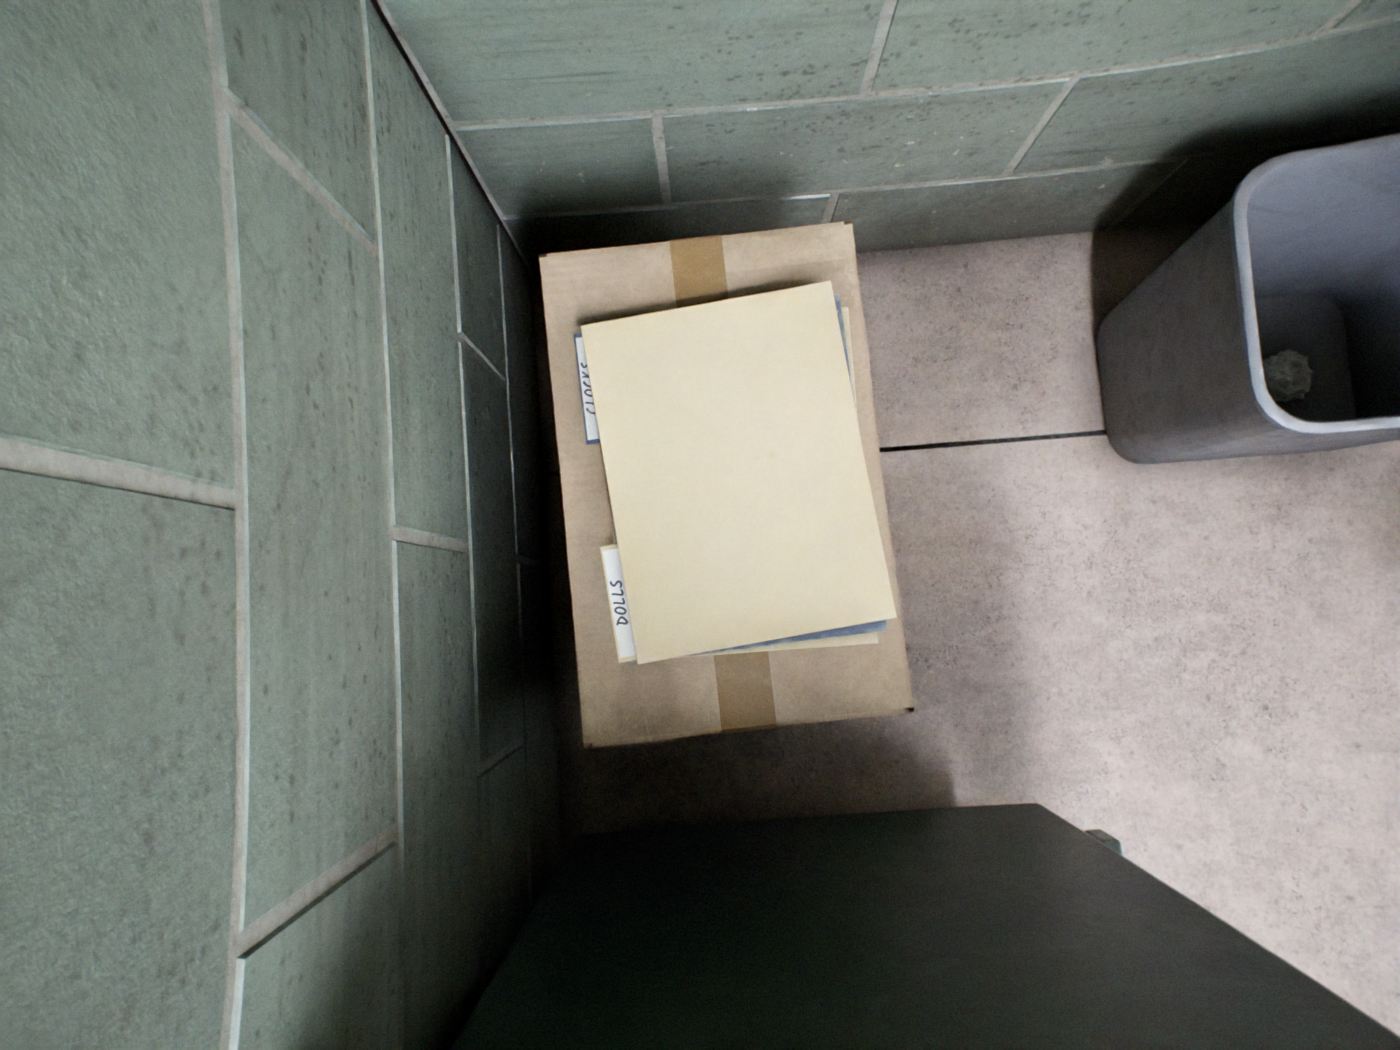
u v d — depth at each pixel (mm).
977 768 1234
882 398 1287
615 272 833
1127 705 1242
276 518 490
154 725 380
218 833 421
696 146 972
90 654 348
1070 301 1300
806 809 1229
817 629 774
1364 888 1219
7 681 314
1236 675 1245
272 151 530
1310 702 1242
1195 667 1247
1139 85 938
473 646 856
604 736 789
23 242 338
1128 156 1087
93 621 350
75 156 368
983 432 1281
